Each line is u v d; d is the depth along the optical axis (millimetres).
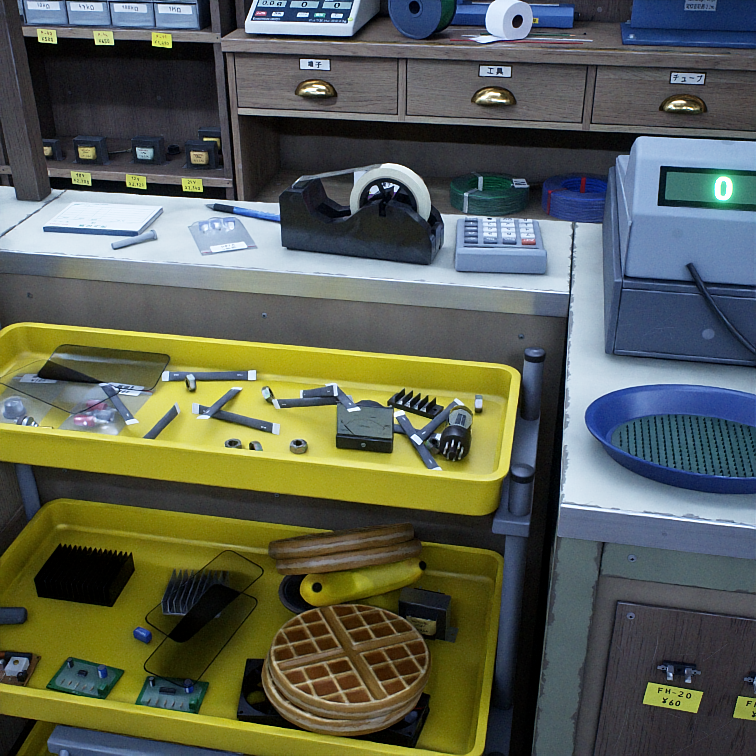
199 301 1182
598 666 842
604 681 849
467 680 1096
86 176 2563
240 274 1149
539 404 1082
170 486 1337
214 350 1151
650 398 854
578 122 2221
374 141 2671
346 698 979
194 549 1295
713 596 781
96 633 1162
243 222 1278
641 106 2169
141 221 1261
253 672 1079
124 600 1211
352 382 1134
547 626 816
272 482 960
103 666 1096
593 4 2393
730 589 762
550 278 1117
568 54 2125
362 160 2704
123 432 1051
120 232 1237
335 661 1033
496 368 1091
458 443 985
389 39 2234
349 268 1145
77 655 1132
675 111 2136
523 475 915
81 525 1333
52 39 2396
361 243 1160
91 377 1122
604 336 992
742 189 863
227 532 1289
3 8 1224
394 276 1125
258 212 1287
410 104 2267
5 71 1265
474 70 2201
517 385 1055
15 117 1295
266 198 2539
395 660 1039
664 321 918
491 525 1264
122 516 1312
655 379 915
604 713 862
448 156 2652
